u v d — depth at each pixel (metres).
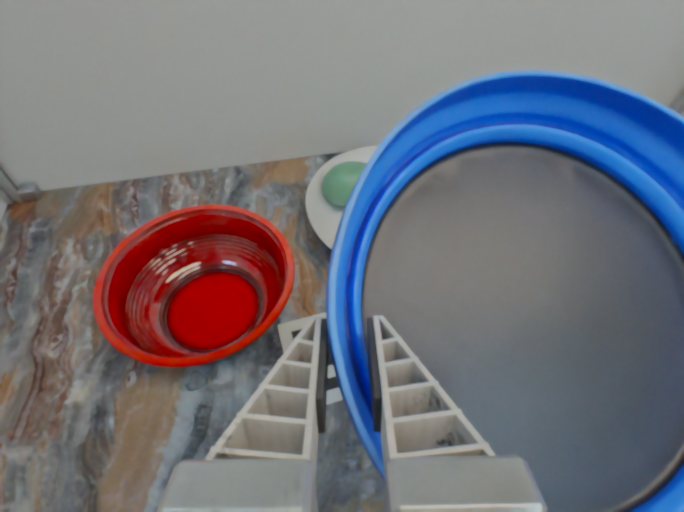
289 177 0.570
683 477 0.138
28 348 0.389
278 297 0.409
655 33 0.588
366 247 0.142
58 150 0.489
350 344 0.133
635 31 0.576
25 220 0.494
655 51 0.616
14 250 0.464
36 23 0.382
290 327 0.419
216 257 0.455
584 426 0.141
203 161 0.559
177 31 0.420
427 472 0.074
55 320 0.410
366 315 0.143
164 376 0.379
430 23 0.486
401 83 0.543
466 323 0.145
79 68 0.423
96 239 0.480
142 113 0.481
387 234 0.153
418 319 0.144
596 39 0.569
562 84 0.151
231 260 0.455
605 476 0.139
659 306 0.160
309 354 0.113
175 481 0.073
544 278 0.154
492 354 0.143
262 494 0.071
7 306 0.417
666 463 0.144
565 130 0.170
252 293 0.439
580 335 0.149
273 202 0.536
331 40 0.471
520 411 0.140
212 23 0.423
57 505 0.310
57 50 0.405
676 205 0.165
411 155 0.156
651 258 0.166
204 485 0.072
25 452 0.332
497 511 0.068
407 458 0.077
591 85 0.150
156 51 0.430
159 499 0.316
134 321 0.383
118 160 0.522
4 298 0.423
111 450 0.337
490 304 0.148
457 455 0.081
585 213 0.167
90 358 0.387
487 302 0.148
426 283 0.148
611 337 0.151
